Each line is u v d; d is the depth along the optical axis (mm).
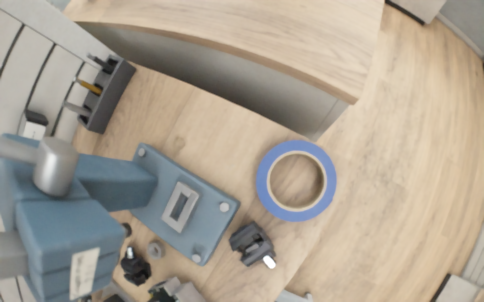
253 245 242
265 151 301
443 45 974
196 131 327
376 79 1087
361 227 991
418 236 884
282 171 293
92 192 170
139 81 371
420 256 851
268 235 283
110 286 310
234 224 295
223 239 294
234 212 272
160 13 318
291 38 256
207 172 314
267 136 304
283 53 255
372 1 239
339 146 1086
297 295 997
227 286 281
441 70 970
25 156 72
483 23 517
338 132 1098
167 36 332
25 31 162
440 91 962
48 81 275
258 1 277
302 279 1011
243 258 235
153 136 343
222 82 486
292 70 258
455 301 464
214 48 305
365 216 996
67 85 329
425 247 852
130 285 314
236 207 270
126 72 356
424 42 1024
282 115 503
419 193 930
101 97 327
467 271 625
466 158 846
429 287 767
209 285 286
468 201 792
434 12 794
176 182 290
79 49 314
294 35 256
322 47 245
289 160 293
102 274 104
